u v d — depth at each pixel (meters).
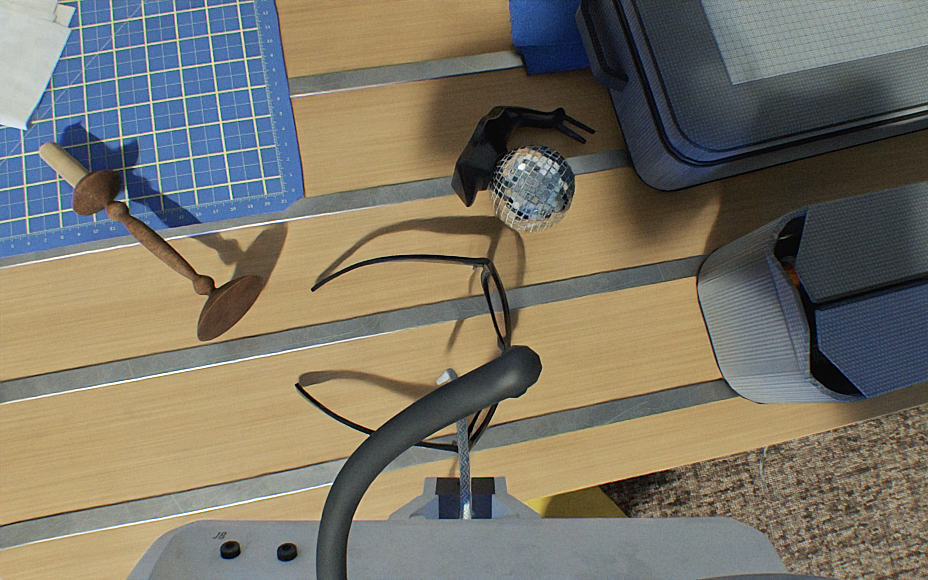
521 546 0.204
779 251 0.531
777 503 1.024
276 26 0.524
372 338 0.490
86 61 0.503
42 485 0.447
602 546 0.204
